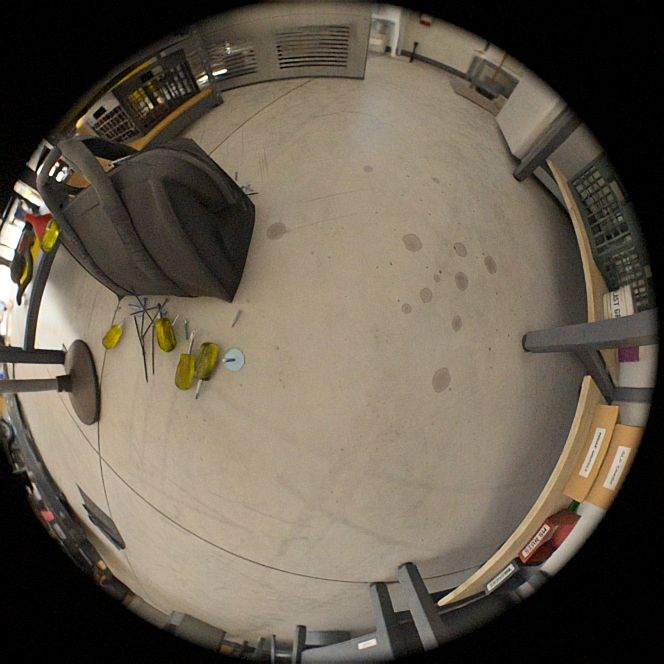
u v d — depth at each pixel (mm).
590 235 151
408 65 532
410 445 318
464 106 444
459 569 258
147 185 126
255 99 421
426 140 387
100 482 295
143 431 320
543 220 368
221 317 340
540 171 317
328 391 328
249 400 327
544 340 261
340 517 304
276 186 365
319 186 364
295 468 316
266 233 354
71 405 320
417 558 280
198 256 221
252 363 333
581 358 188
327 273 346
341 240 351
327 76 436
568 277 349
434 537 289
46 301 359
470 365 329
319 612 244
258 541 295
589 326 143
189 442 319
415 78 476
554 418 309
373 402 326
